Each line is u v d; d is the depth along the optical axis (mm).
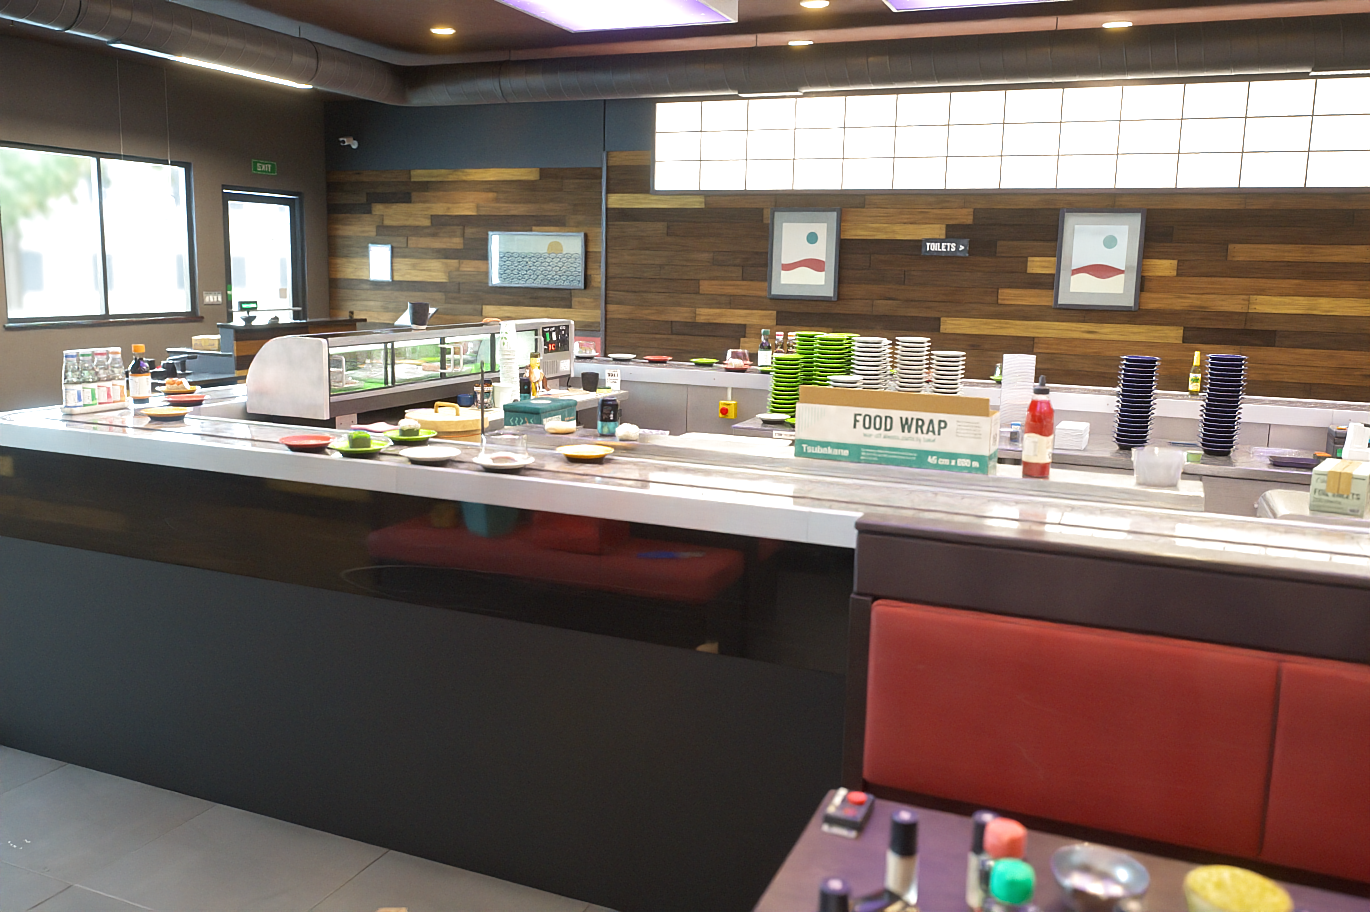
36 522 3342
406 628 2857
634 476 2703
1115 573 2043
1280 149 6401
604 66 7271
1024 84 6863
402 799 2940
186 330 9170
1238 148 6483
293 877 2835
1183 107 6550
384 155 10257
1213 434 4229
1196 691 1981
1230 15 6165
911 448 2686
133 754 3318
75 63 8048
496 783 2813
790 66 6792
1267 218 6524
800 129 7448
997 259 7141
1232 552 2026
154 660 3230
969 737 2154
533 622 2702
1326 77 6248
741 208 7755
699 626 2529
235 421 3446
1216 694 1969
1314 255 6458
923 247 7303
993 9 6154
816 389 2761
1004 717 2122
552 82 7429
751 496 2520
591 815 2715
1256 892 1348
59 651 3384
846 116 7333
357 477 2825
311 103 10290
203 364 7679
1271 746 1947
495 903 2742
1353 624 1904
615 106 8013
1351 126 6253
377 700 2927
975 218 7160
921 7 4888
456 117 9908
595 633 2638
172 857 2916
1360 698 1884
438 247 10173
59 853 2924
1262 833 1974
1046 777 2106
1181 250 6724
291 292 10339
